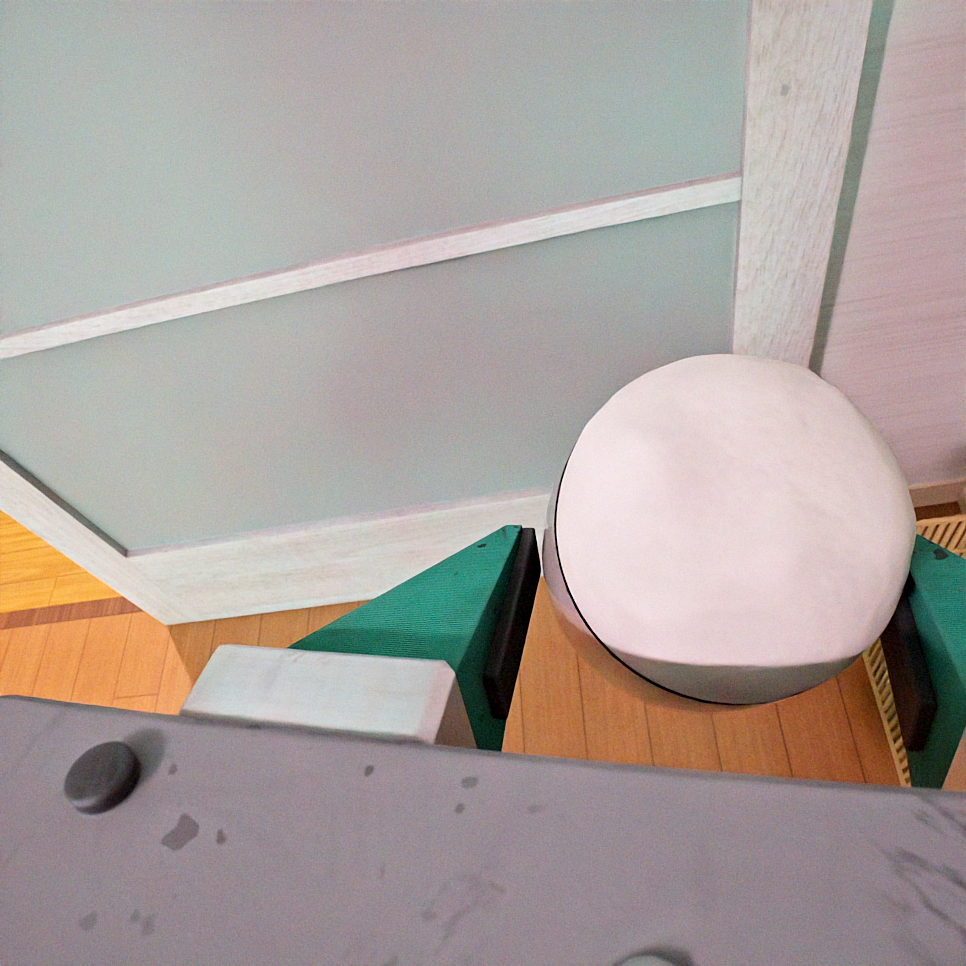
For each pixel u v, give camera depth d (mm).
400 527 1078
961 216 703
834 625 76
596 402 881
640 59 549
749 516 76
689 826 50
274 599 1262
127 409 863
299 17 516
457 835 52
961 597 84
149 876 54
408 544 1120
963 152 645
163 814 58
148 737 64
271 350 792
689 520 77
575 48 541
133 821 58
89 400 847
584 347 804
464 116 583
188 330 763
